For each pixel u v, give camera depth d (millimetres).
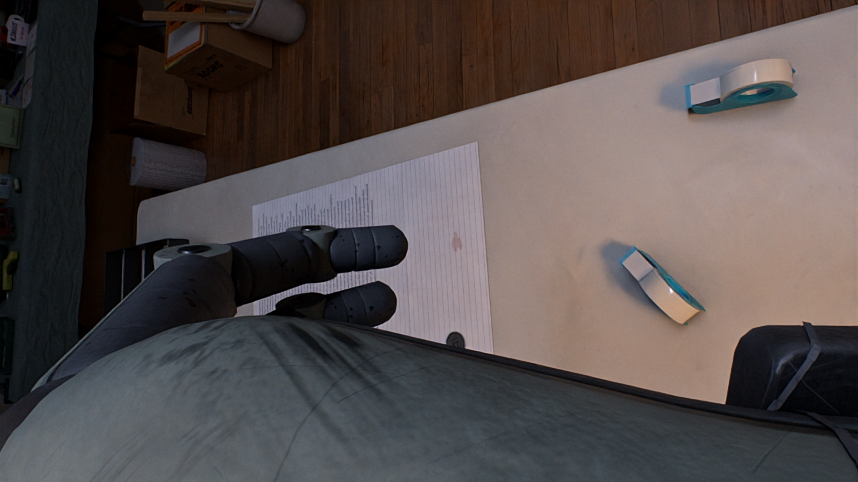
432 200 494
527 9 1267
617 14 1115
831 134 296
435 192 492
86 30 1807
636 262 341
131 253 846
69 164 1732
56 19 1723
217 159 2266
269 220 678
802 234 303
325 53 1799
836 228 292
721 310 328
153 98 2144
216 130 2292
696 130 345
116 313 64
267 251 112
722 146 334
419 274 498
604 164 386
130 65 2329
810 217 301
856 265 285
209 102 2358
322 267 129
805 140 305
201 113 2337
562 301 400
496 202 447
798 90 309
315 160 622
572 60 1179
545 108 422
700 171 342
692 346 338
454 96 1401
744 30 951
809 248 300
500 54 1311
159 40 2584
